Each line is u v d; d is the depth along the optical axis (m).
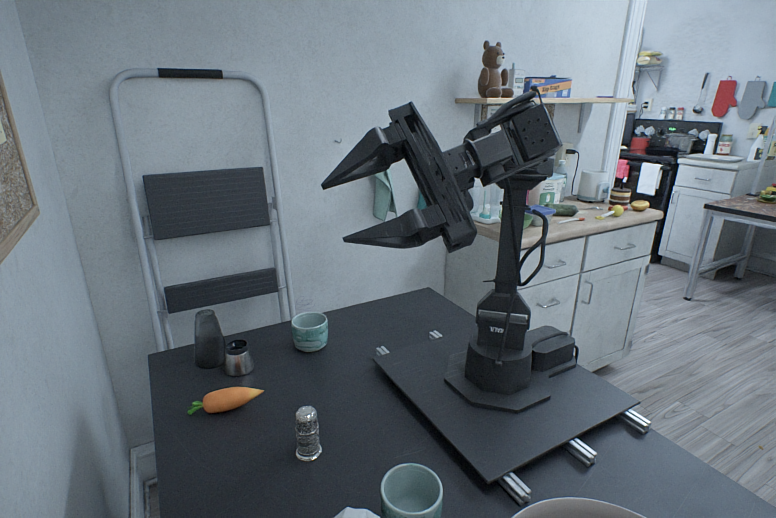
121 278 1.413
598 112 2.259
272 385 0.917
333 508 0.644
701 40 3.741
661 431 1.915
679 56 3.910
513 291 0.788
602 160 2.387
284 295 1.712
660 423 1.962
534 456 0.703
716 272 3.647
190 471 0.707
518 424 0.771
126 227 1.376
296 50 1.460
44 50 1.158
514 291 0.788
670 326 2.790
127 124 1.295
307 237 1.684
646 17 4.100
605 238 1.878
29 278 0.804
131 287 1.436
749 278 3.527
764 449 1.818
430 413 0.798
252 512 0.637
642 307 3.040
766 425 1.951
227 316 1.625
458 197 0.395
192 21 1.296
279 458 0.732
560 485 0.682
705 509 0.643
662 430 1.921
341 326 1.152
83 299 1.270
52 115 1.206
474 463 0.689
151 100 1.306
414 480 0.640
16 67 0.998
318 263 1.741
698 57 3.782
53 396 0.815
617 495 0.665
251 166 1.503
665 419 1.987
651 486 0.680
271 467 0.714
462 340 1.036
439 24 1.681
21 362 0.685
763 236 3.585
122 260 1.399
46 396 0.775
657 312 2.970
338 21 1.497
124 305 1.442
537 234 1.675
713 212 2.902
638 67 3.935
